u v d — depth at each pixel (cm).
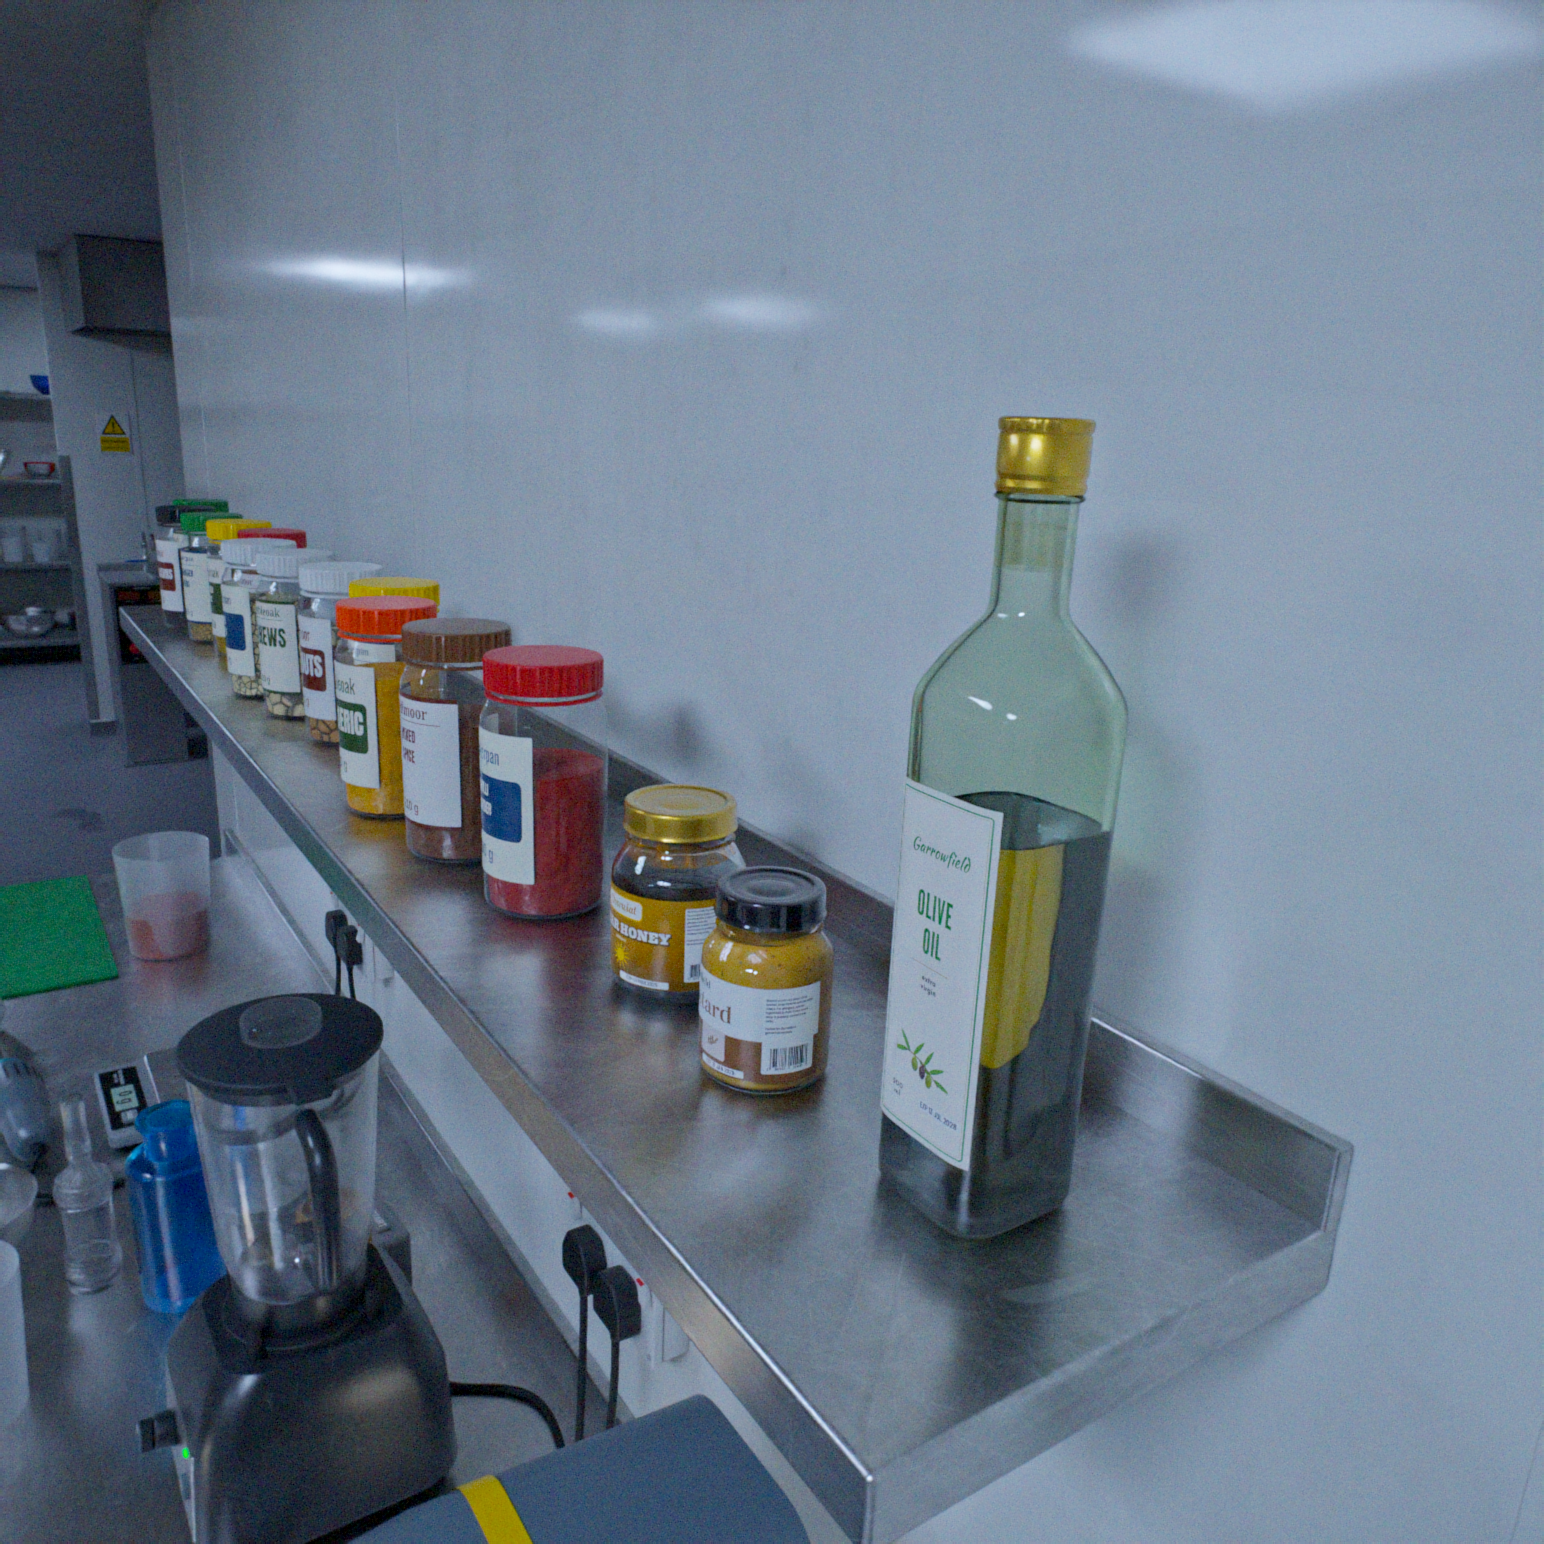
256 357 183.1
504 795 69.5
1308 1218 46.8
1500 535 39.2
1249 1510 52.4
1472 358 39.3
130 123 308.6
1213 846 49.9
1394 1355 45.8
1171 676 50.6
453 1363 122.0
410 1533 59.5
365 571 103.4
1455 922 41.9
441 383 118.5
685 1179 47.8
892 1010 46.0
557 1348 119.2
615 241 85.9
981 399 57.8
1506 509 39.0
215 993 195.7
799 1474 37.9
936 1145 44.6
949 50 56.9
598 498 93.0
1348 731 44.4
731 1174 48.3
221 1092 91.3
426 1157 151.1
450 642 75.8
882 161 61.6
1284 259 44.2
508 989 62.9
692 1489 63.0
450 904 73.3
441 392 118.8
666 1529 60.6
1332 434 43.5
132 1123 155.3
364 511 145.5
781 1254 43.8
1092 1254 44.5
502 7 96.8
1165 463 49.6
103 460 637.0
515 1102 56.0
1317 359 43.7
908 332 61.6
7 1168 138.0
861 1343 39.7
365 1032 99.2
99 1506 104.6
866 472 65.7
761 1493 63.1
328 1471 100.2
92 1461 109.0
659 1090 54.1
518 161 97.7
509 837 70.1
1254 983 49.0
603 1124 51.3
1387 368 41.6
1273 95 43.8
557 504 99.4
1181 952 51.9
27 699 745.8
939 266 59.1
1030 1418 38.3
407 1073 160.0
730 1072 53.7
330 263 144.9
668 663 86.9
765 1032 52.8
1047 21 51.9
